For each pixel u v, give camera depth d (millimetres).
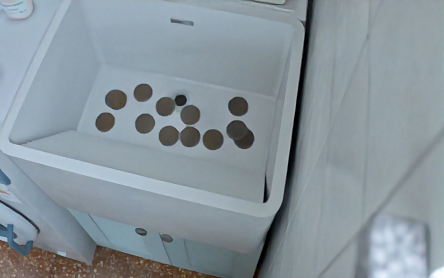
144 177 781
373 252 147
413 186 178
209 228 888
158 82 1193
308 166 584
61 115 1030
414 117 191
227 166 1037
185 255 1320
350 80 373
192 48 1086
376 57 286
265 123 1136
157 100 1166
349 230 282
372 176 249
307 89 804
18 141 858
